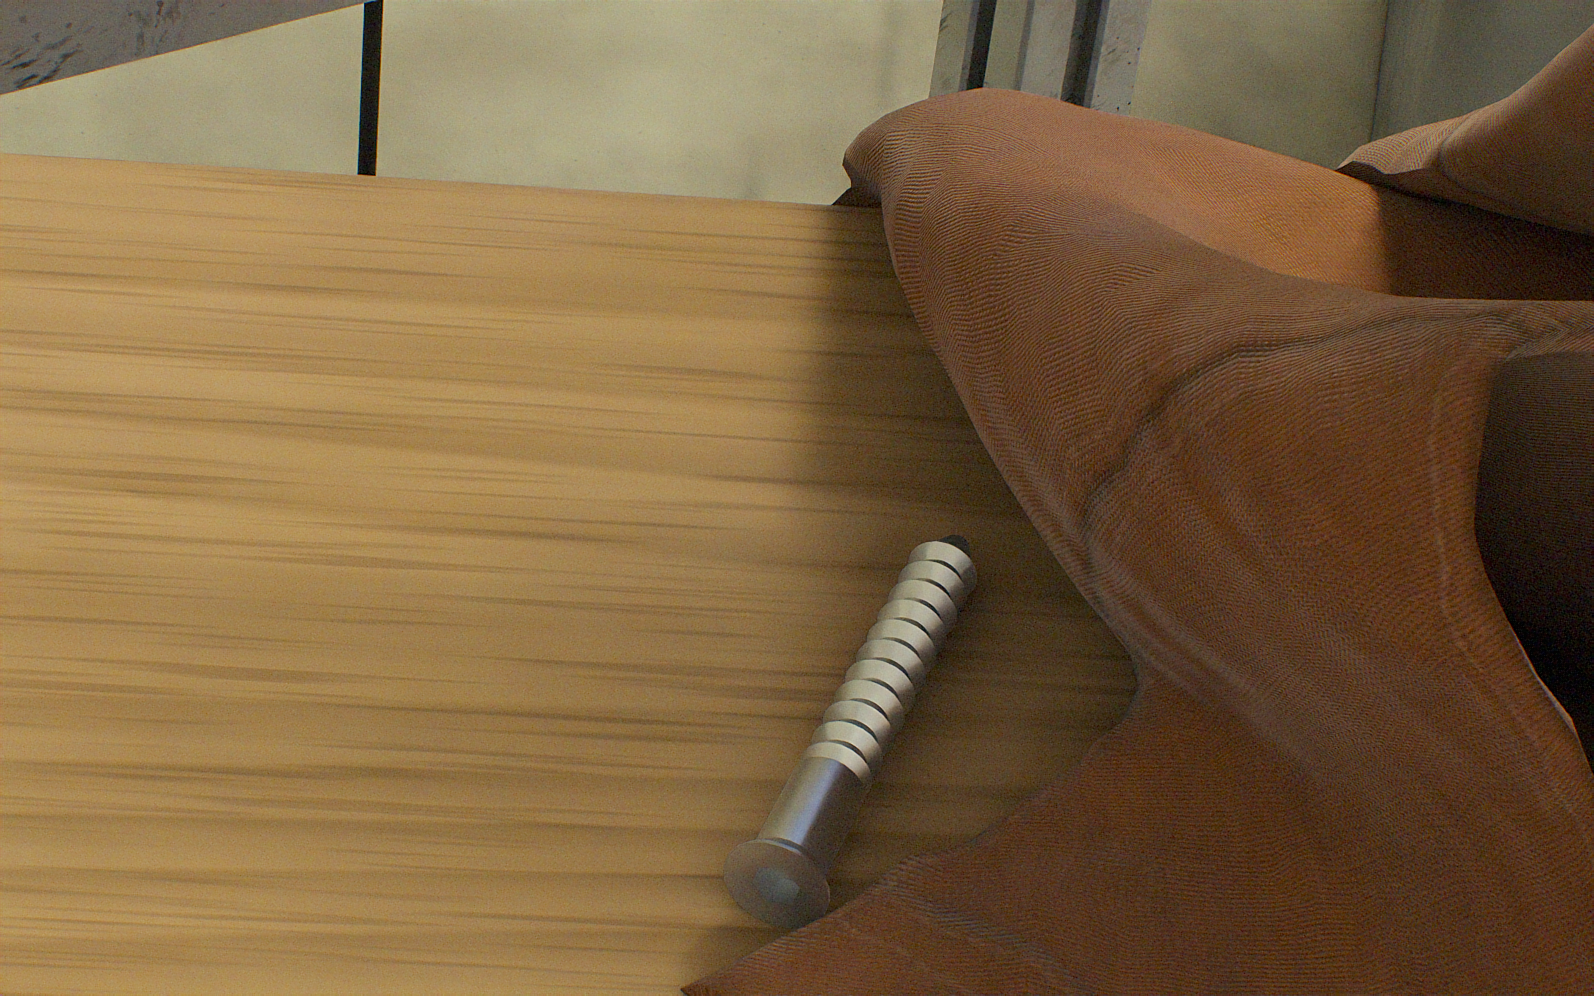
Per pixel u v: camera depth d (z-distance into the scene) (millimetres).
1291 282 382
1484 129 426
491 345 450
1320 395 357
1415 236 458
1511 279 456
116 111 1813
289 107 1825
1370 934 390
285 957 390
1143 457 377
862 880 403
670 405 446
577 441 441
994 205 416
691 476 439
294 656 416
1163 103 1880
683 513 435
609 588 426
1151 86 1887
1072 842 403
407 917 395
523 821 404
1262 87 1894
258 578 423
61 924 391
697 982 390
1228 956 395
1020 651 425
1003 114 446
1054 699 421
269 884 396
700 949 395
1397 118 1696
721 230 466
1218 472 367
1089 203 416
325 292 453
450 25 1873
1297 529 360
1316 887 396
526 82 1851
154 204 460
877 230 468
